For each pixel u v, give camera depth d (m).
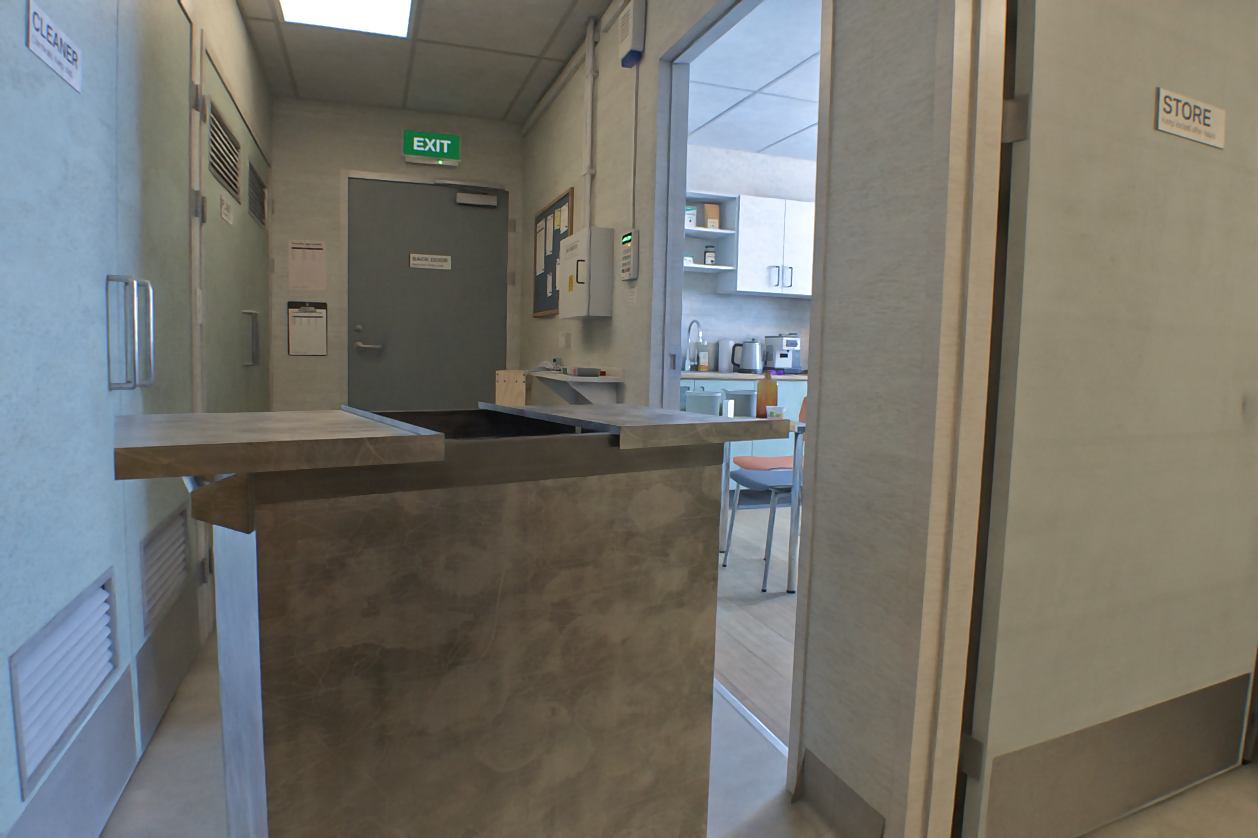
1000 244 1.570
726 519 3.905
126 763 1.675
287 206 4.409
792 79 3.912
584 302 3.067
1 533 1.118
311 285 4.494
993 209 1.319
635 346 2.820
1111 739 1.593
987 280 1.328
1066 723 1.520
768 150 5.323
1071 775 1.544
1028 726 1.467
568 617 1.000
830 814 1.621
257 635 0.785
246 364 3.403
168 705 2.078
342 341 4.576
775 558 3.841
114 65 1.613
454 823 0.927
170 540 2.150
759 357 5.199
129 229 1.752
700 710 1.154
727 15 2.180
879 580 1.474
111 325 1.633
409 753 0.885
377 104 4.484
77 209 1.425
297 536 0.792
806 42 3.429
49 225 1.296
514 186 4.839
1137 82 1.435
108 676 1.577
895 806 1.409
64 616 1.346
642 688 1.084
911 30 1.370
